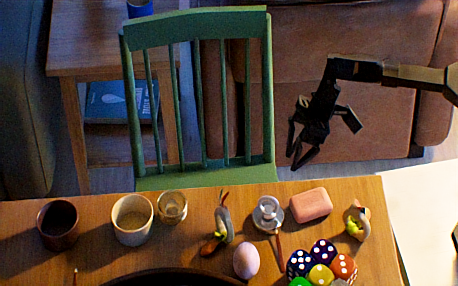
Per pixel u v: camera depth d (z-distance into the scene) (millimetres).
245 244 2044
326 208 2135
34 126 2815
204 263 2083
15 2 2884
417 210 2310
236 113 3039
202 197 2199
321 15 2706
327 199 2146
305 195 2157
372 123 3058
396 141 3115
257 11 2384
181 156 2612
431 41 2834
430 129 3103
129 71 2445
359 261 2072
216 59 2871
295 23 2715
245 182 2607
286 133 3066
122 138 3140
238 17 2396
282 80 2906
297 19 2708
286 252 2094
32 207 2198
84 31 2853
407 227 2279
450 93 1951
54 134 3051
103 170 3276
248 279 2053
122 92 3241
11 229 2160
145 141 3129
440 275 2190
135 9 2769
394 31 2758
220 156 3132
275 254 2091
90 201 2203
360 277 2046
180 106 3454
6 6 2874
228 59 2874
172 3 2919
